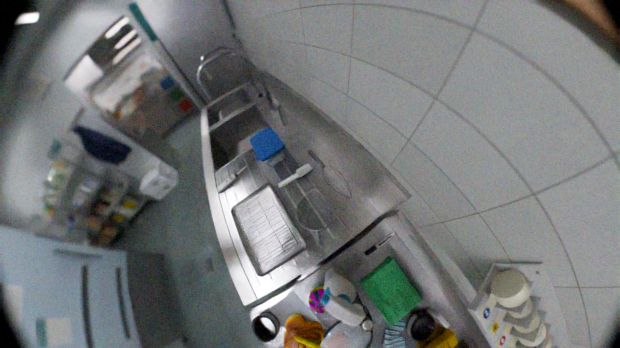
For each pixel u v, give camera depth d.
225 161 0.900
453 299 0.265
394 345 0.266
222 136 0.935
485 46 0.058
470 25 0.056
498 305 0.090
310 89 0.452
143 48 1.842
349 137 0.404
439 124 0.164
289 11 0.246
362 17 0.146
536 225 0.066
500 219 0.120
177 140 2.370
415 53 0.130
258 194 0.568
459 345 0.203
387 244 0.432
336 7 0.161
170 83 1.951
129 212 1.378
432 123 0.174
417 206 0.308
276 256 0.436
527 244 0.079
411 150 0.244
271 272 0.410
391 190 0.348
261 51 0.605
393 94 0.207
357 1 0.129
